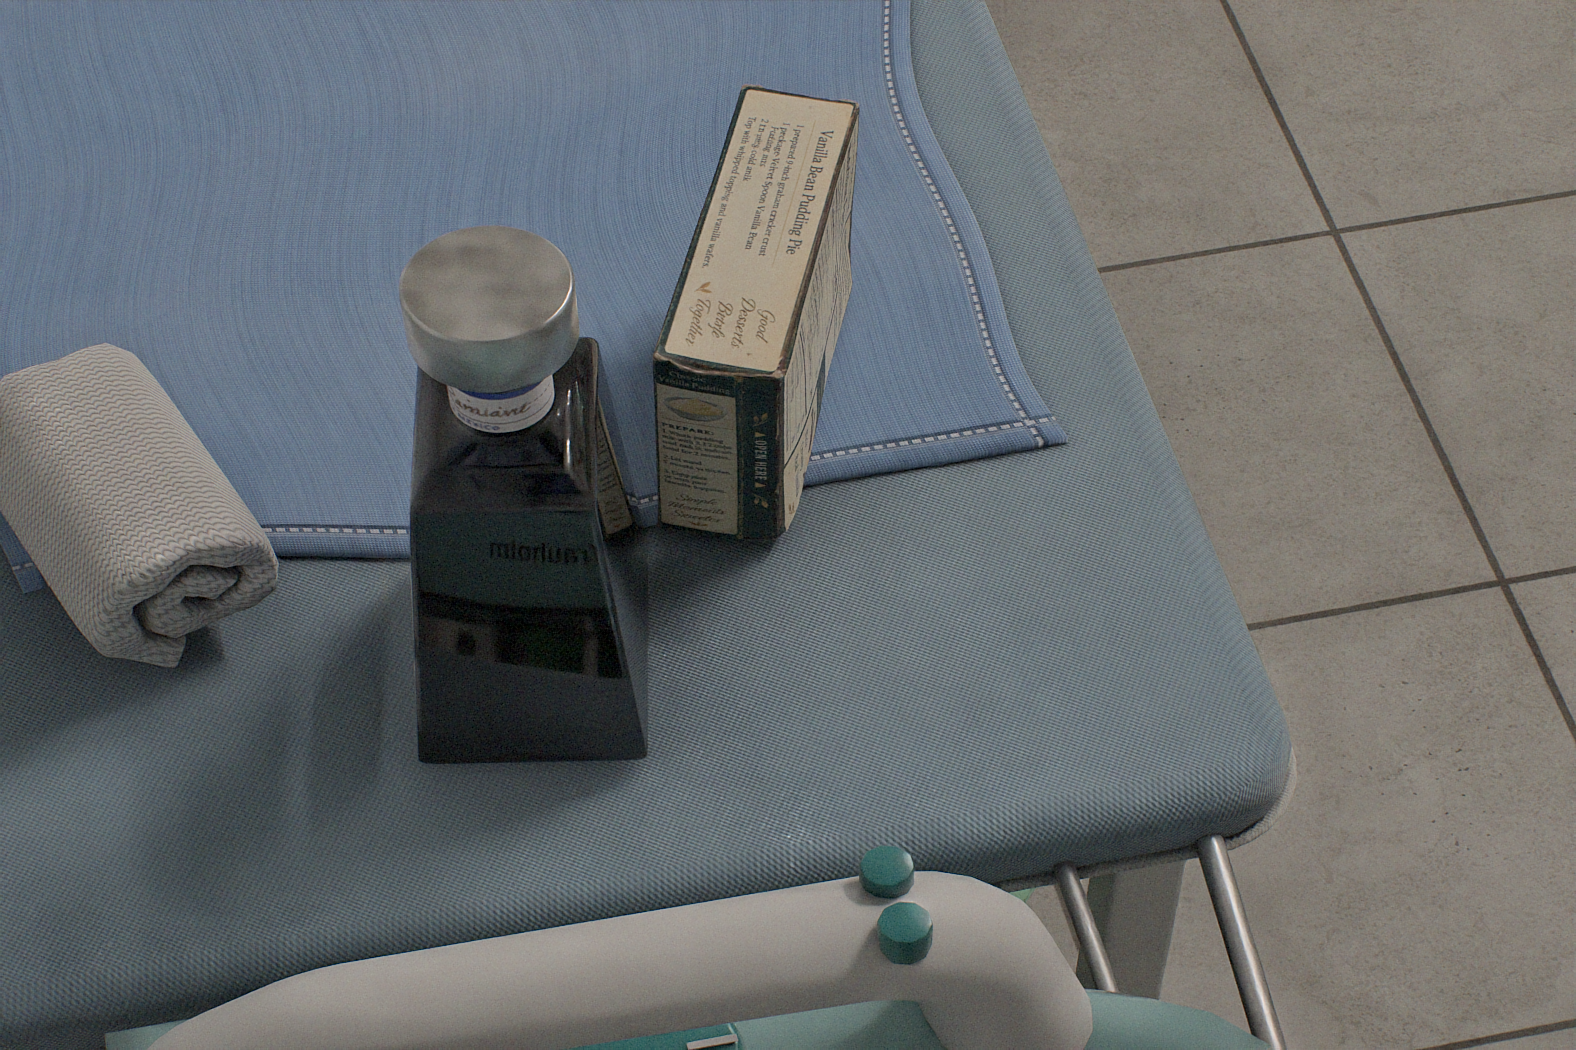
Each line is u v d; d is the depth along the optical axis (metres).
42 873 0.911
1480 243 2.143
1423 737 1.914
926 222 1.048
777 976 0.758
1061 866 0.930
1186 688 0.944
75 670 0.951
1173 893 1.030
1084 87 2.230
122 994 0.891
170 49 1.099
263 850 0.915
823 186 0.940
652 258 1.042
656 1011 0.755
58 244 1.046
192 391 1.011
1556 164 2.184
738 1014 0.762
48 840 0.917
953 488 0.988
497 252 0.811
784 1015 0.818
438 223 1.052
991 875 0.929
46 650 0.956
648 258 1.042
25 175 1.064
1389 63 2.241
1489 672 1.941
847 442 0.995
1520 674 1.940
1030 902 1.851
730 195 0.937
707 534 0.971
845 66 1.090
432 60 1.095
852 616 0.960
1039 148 1.075
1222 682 0.946
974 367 1.012
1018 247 1.046
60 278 1.037
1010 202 1.057
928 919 0.756
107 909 0.904
